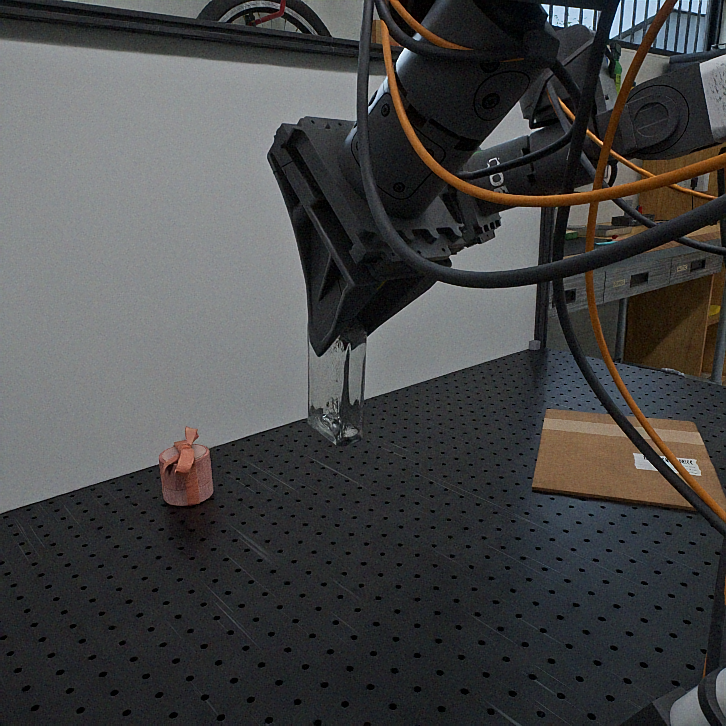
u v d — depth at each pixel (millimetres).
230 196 867
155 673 511
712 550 654
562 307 293
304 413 1027
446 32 271
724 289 2728
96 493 804
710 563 633
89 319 780
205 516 743
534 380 1186
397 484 807
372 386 1112
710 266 2601
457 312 1217
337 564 646
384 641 539
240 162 866
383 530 705
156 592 610
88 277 769
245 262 902
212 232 860
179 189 819
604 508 743
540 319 1374
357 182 326
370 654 528
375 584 613
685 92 462
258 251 912
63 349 768
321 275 373
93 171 748
